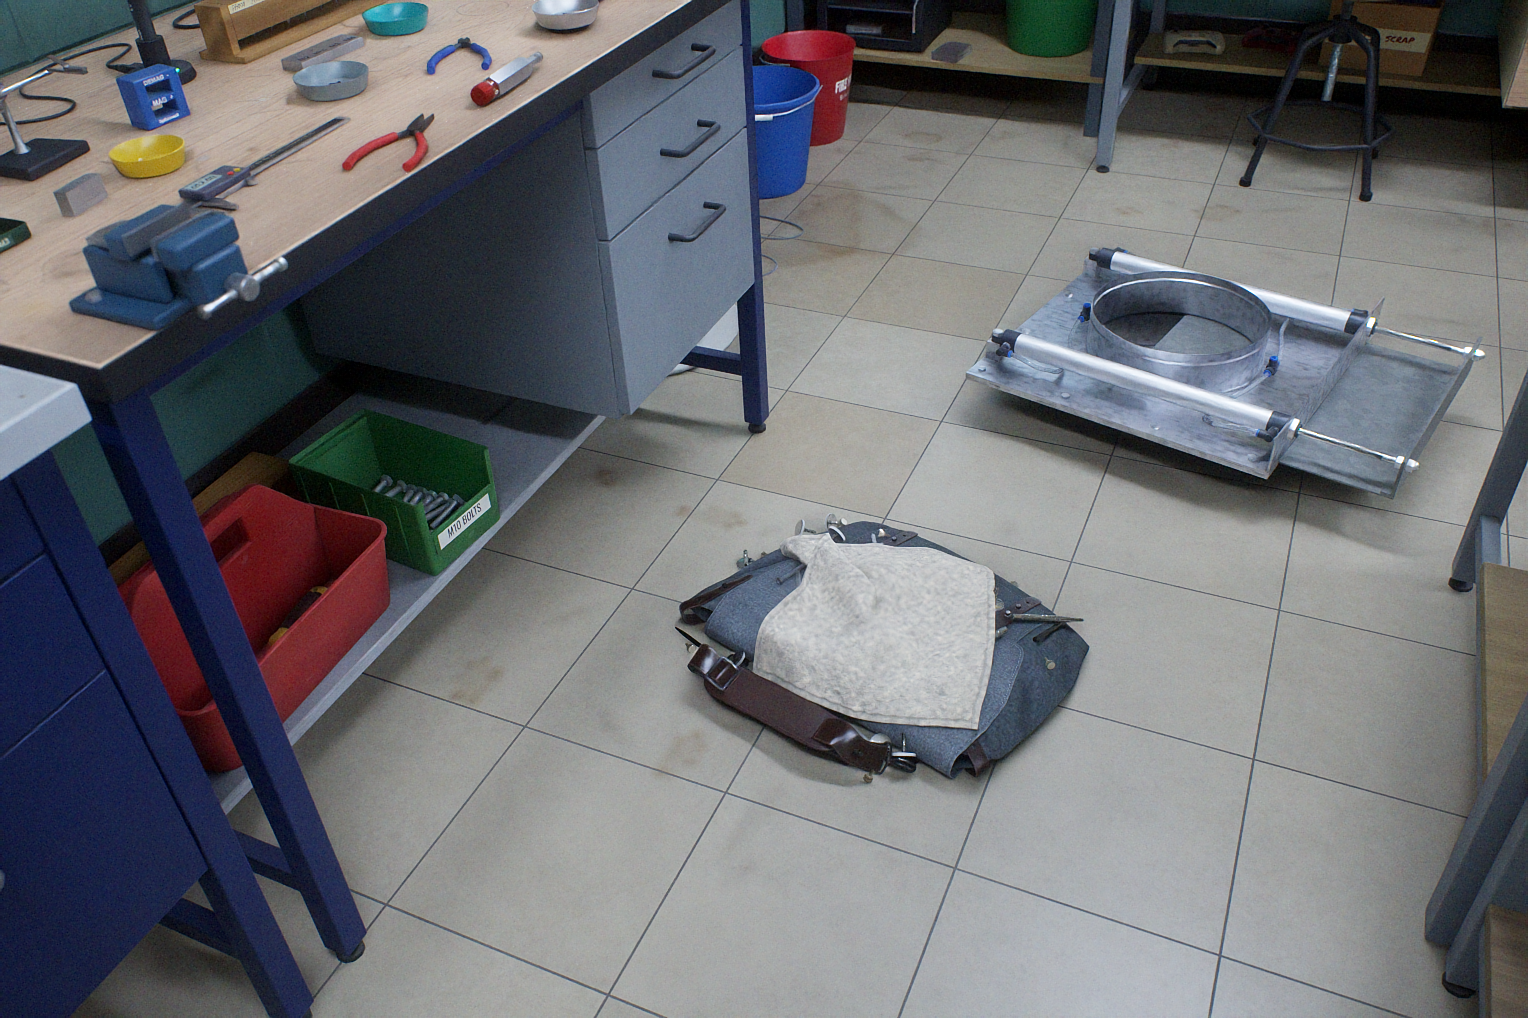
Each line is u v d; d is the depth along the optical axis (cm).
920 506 201.4
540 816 154.7
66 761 96.3
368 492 163.2
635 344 167.6
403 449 179.5
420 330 178.3
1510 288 249.7
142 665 101.6
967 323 248.1
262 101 132.0
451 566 169.3
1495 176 292.5
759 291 204.1
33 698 92.3
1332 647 172.0
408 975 137.9
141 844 105.3
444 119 125.2
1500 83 296.4
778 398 229.1
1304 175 297.7
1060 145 319.1
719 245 185.2
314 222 106.5
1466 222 274.0
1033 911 140.9
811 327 249.6
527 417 198.3
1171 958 135.5
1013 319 248.6
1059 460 209.8
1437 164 299.4
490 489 172.5
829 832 150.8
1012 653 165.8
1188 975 133.8
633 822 153.3
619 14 151.8
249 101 132.2
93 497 167.2
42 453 88.9
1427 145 308.7
